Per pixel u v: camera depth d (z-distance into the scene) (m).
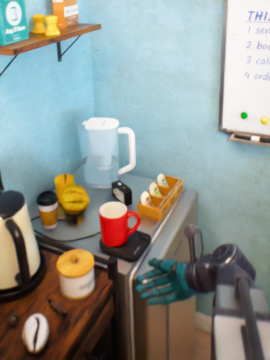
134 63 1.537
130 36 1.510
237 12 1.286
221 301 0.595
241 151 1.437
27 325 0.798
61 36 1.164
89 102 1.649
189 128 1.508
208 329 1.744
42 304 0.900
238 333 0.524
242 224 1.524
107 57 1.587
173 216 1.234
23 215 0.917
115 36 1.541
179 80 1.469
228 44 1.330
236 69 1.342
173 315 1.232
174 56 1.450
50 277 0.978
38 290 0.940
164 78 1.495
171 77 1.481
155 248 1.097
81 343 0.837
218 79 1.397
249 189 1.466
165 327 1.162
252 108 1.356
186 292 0.782
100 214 1.064
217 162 1.495
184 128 1.519
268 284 1.548
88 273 0.899
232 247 0.727
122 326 1.069
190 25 1.387
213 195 1.546
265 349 0.498
